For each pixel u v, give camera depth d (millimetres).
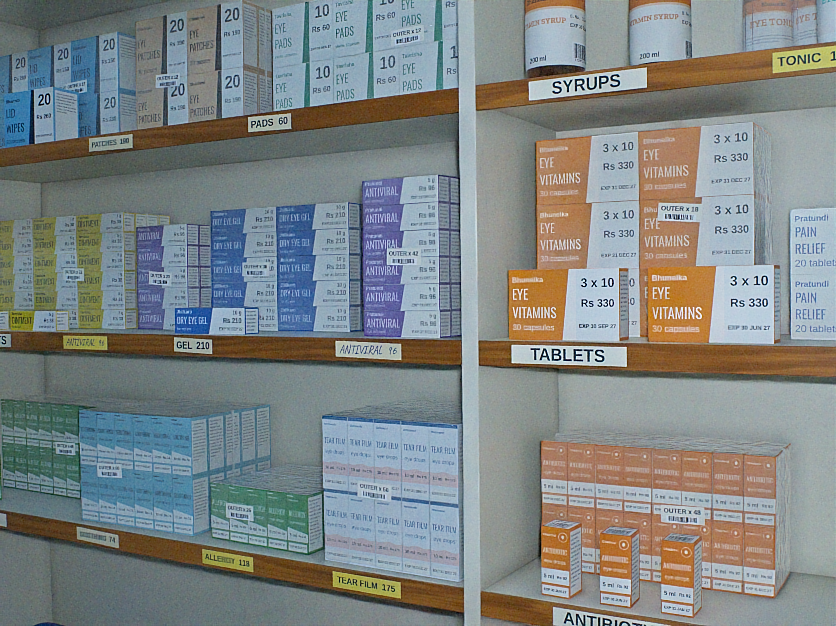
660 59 888
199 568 1380
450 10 1017
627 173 943
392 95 1057
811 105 933
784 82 826
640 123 1034
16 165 1303
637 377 1050
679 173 918
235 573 1346
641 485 949
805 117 955
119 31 1428
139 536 1158
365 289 1017
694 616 845
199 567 1380
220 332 1112
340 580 1010
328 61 1100
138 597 1445
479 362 921
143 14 1403
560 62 898
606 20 1054
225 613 1358
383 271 1004
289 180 1278
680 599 847
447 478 960
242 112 1186
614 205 951
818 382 957
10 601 1477
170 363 1396
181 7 1365
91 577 1495
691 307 841
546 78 878
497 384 959
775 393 978
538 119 1004
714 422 1010
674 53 888
